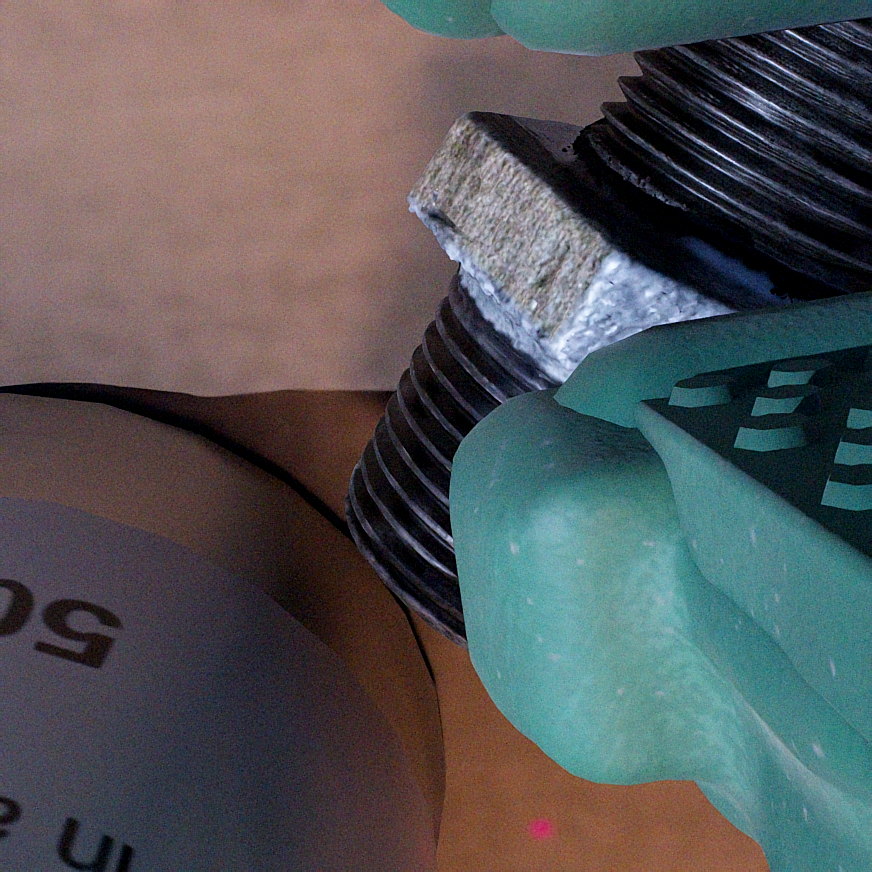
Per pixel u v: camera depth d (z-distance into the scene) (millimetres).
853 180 85
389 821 100
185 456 115
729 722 62
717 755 63
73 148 112
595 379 68
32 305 117
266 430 120
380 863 95
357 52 109
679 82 87
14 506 101
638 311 82
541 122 102
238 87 110
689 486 59
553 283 84
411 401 98
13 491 105
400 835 102
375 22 108
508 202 88
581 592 62
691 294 82
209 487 114
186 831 81
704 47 88
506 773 133
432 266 115
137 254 115
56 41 109
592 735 64
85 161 112
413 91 110
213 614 99
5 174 113
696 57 87
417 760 117
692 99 87
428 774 123
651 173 89
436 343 98
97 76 110
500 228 88
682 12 69
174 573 101
